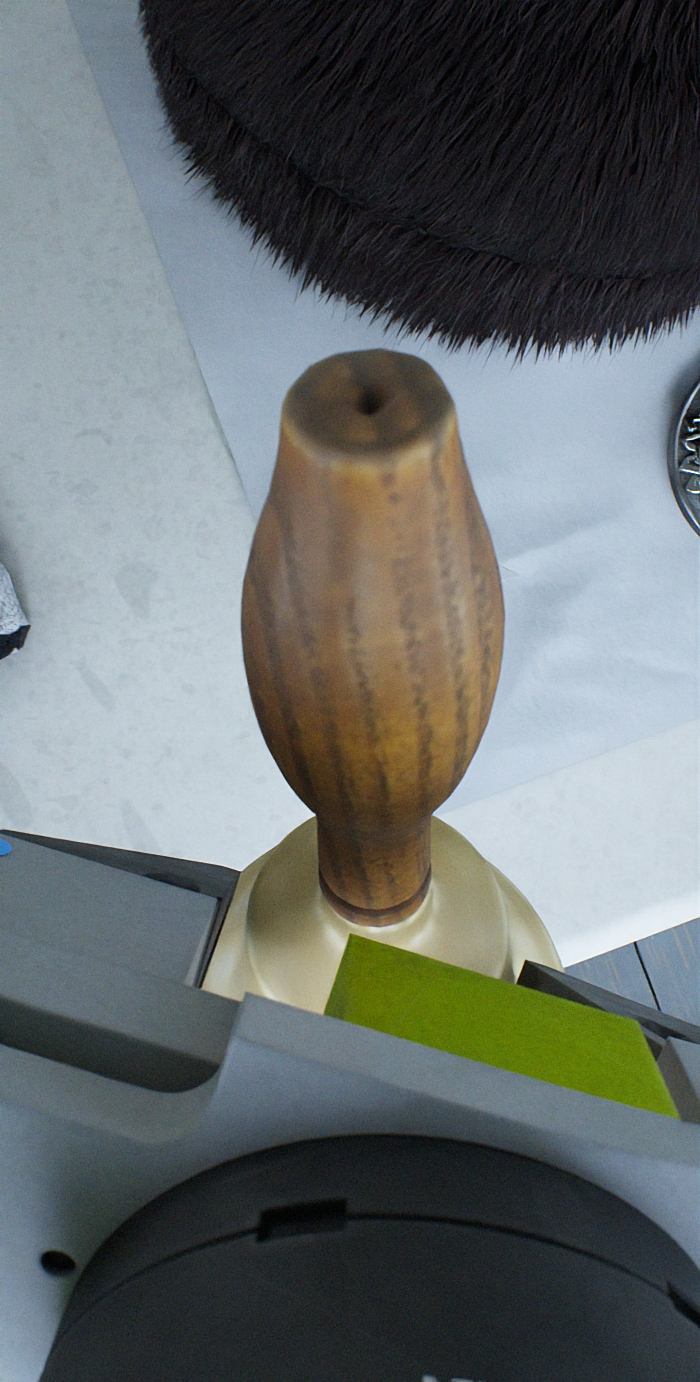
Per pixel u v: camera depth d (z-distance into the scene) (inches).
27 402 12.30
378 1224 2.37
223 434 12.25
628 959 40.19
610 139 8.31
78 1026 3.18
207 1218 2.56
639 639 11.97
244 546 12.13
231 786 11.87
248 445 12.18
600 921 11.71
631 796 11.84
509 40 7.82
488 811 11.83
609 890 11.74
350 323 12.32
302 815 11.83
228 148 11.13
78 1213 2.86
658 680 11.92
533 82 8.01
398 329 12.31
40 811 11.85
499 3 7.43
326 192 10.43
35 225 12.51
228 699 11.96
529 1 7.43
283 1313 2.13
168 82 11.04
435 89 8.47
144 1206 2.83
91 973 3.45
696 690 11.91
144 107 12.60
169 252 12.42
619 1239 2.51
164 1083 3.21
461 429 12.19
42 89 12.70
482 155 8.83
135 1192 2.83
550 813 11.82
